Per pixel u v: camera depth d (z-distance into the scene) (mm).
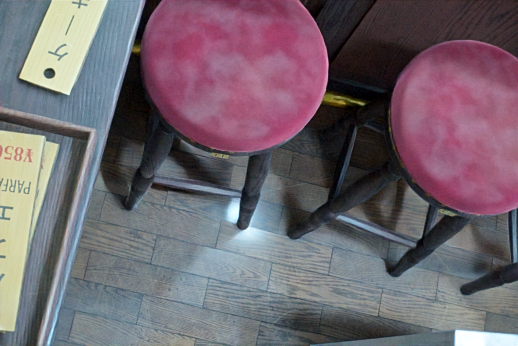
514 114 1273
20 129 719
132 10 779
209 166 1878
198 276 1802
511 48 1552
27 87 737
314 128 1956
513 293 1938
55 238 698
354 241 1896
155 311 1762
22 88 736
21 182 690
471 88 1270
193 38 1200
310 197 1905
